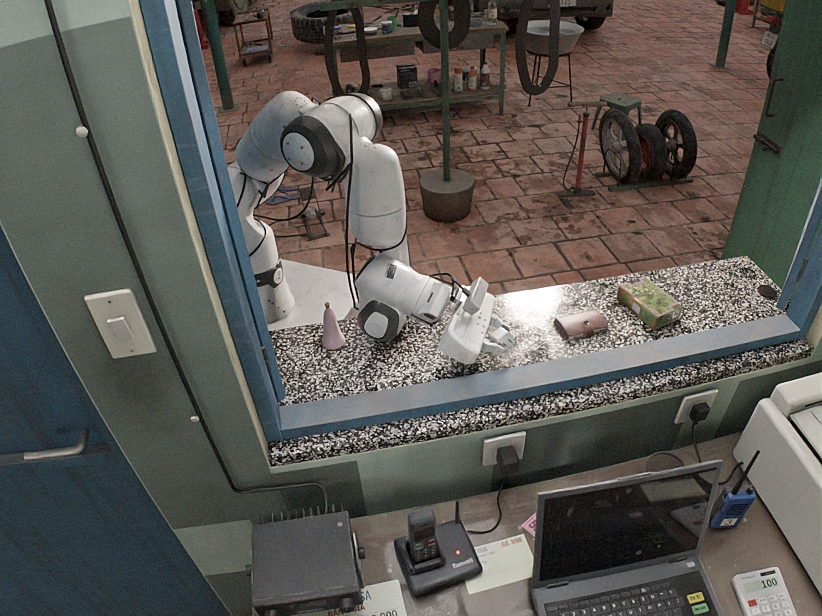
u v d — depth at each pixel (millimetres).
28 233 689
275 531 1013
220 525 1157
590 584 983
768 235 2041
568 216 3431
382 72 5805
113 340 806
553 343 1236
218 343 859
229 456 1023
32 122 605
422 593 1002
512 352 1223
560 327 1264
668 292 1347
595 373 1121
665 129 3675
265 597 915
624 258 3072
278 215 3622
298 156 958
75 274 740
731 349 1159
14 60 557
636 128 3618
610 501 916
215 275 826
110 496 1193
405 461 1121
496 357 1214
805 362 1193
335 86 3032
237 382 914
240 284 887
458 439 1107
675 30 7048
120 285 765
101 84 598
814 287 1114
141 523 1272
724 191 3608
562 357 1202
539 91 3246
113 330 789
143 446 970
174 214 717
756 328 1187
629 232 3271
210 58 6834
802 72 1697
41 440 1053
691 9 8208
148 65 609
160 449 982
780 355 1158
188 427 959
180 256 756
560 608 952
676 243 3160
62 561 1333
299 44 6953
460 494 1232
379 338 1199
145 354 846
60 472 1119
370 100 1051
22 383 957
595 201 3556
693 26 7271
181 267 766
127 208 698
